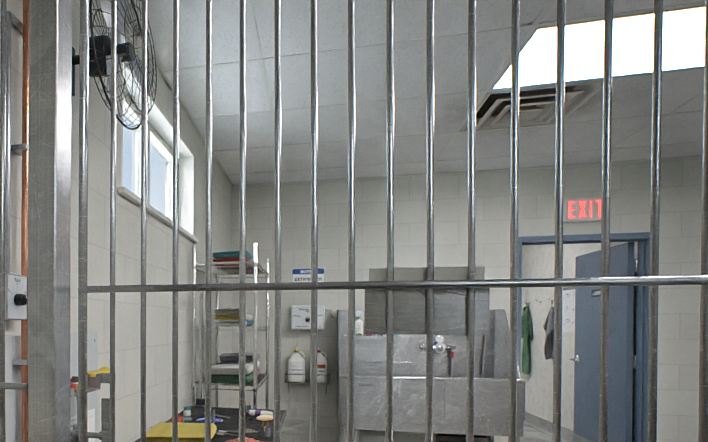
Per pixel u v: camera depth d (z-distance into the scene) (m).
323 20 2.088
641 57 2.361
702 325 0.487
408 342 4.220
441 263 4.198
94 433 0.652
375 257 4.332
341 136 3.395
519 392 3.472
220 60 2.416
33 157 0.605
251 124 3.205
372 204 4.334
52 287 0.599
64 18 0.613
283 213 4.527
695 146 3.545
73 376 1.533
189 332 3.132
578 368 4.770
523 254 6.570
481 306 0.541
